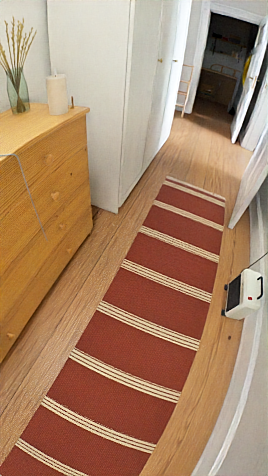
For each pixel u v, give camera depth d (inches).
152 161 79.00
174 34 40.40
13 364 31.41
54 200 29.19
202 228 56.64
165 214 59.63
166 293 43.72
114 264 48.51
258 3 47.31
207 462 16.67
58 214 33.47
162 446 21.80
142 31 25.32
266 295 35.15
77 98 36.82
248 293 33.90
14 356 32.57
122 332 37.81
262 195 56.20
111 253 50.50
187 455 19.81
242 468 10.49
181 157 83.05
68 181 32.45
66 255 42.43
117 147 42.35
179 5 32.73
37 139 21.16
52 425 24.01
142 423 25.30
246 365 28.36
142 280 45.74
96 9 20.75
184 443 21.81
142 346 35.92
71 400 27.98
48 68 33.42
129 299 42.65
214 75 153.25
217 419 24.44
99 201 58.57
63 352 34.51
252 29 102.56
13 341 31.66
